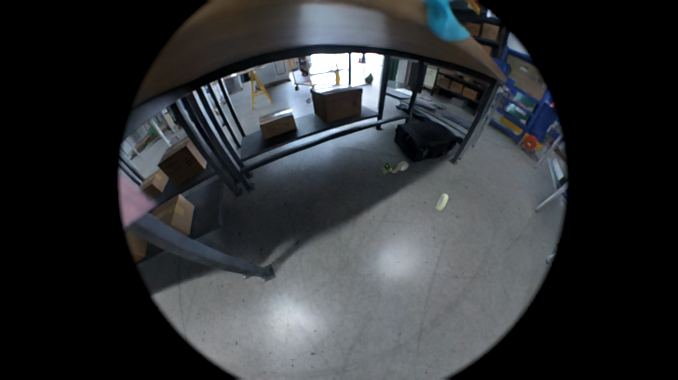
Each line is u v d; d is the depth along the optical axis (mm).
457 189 908
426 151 987
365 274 595
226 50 151
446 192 895
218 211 613
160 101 190
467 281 495
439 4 74
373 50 694
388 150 1220
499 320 289
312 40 311
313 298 521
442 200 748
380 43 413
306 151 1233
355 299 518
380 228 753
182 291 410
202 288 463
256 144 1024
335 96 1054
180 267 504
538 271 354
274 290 532
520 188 863
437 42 181
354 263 633
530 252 467
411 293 513
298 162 1136
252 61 461
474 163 1110
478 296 424
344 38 311
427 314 432
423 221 763
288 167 1100
